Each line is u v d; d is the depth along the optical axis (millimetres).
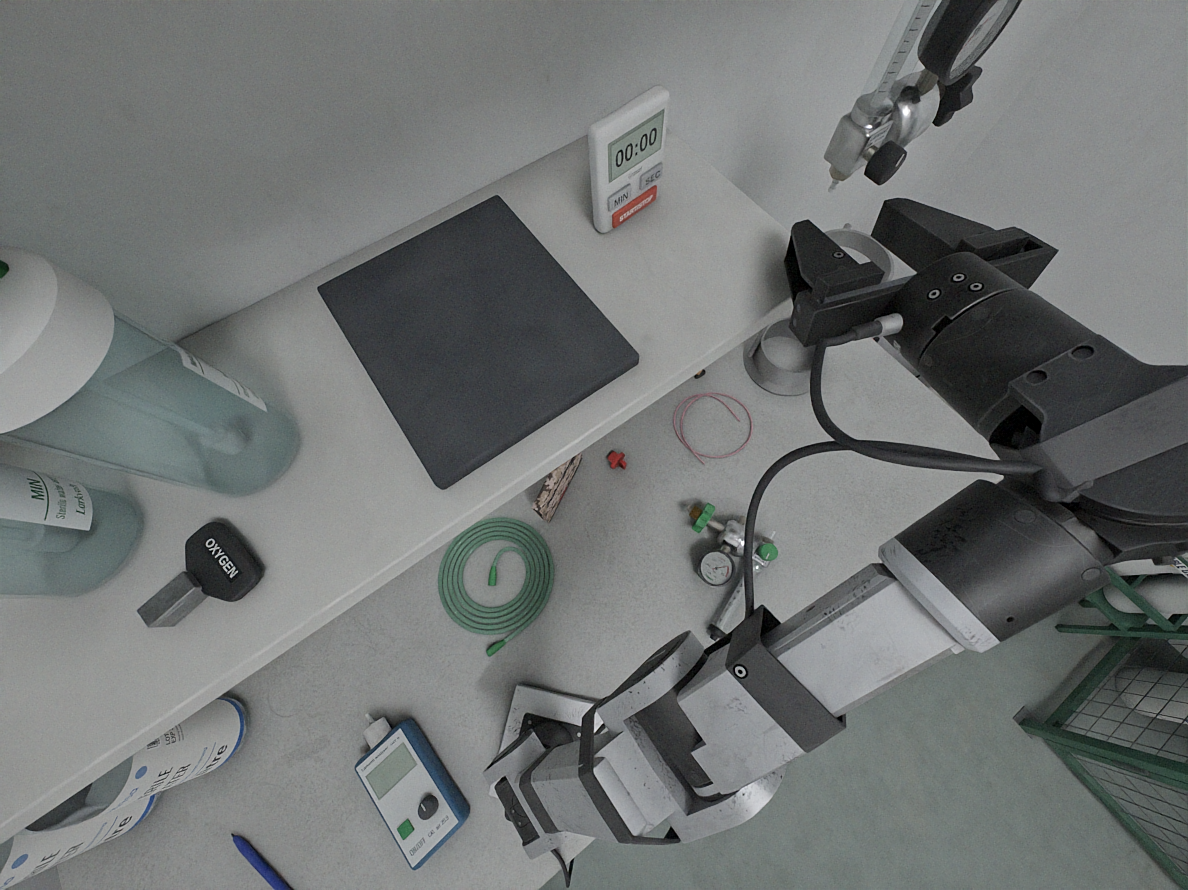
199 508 255
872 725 1323
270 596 237
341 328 285
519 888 518
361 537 248
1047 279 1038
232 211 262
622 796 254
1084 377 163
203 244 266
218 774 564
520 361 273
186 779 509
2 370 139
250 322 302
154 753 460
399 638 618
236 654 227
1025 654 1384
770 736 216
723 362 767
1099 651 1383
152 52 199
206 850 536
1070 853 1207
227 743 544
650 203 328
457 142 309
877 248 559
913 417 724
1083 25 783
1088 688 1273
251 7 206
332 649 615
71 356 152
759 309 298
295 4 213
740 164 524
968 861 1205
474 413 261
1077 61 812
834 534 658
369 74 251
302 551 245
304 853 534
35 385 146
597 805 259
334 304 291
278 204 273
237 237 274
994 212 1049
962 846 1217
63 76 189
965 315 204
